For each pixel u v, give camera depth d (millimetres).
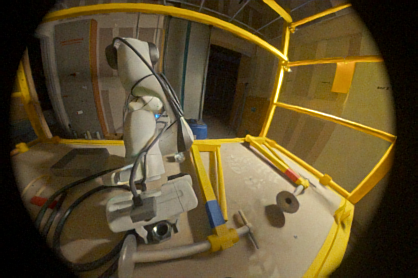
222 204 222
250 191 293
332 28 483
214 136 2472
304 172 374
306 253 93
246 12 1363
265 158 495
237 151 547
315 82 886
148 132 191
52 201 94
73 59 849
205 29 1456
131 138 168
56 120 1075
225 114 5581
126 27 1038
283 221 181
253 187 309
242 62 2472
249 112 2118
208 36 1533
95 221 127
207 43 1594
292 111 1291
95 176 229
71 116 1181
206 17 292
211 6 1209
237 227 183
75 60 872
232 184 322
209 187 263
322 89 813
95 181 221
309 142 1024
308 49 861
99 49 1036
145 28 1148
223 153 515
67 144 322
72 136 1286
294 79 1188
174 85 1799
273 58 1501
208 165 413
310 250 95
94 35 867
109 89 1388
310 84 959
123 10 203
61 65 786
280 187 301
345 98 570
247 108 2179
